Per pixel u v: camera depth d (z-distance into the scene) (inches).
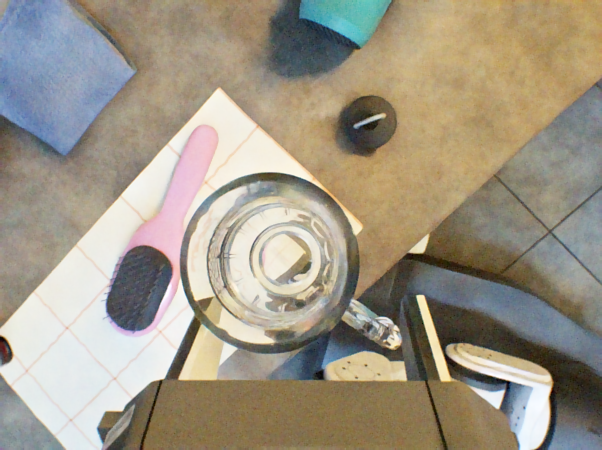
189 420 5.22
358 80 18.10
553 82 17.14
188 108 19.17
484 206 48.22
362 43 16.43
